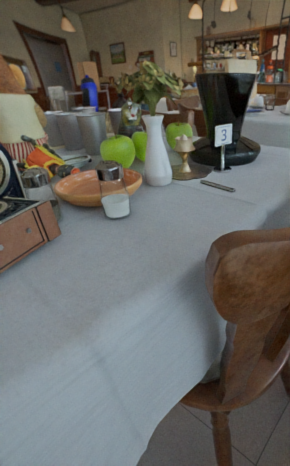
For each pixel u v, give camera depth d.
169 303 0.288
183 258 0.316
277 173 0.588
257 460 0.740
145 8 6.116
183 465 0.733
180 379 0.351
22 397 0.184
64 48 7.489
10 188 0.394
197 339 0.354
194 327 0.341
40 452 0.198
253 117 1.444
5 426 0.179
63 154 0.798
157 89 0.444
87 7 7.023
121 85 0.442
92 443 0.236
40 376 0.194
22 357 0.203
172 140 0.745
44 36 7.070
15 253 0.302
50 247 0.343
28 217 0.312
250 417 0.844
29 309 0.248
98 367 0.227
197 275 0.319
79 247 0.341
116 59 7.366
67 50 7.504
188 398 0.464
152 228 0.382
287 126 1.290
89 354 0.219
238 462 0.737
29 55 6.933
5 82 0.587
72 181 0.517
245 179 0.558
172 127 0.737
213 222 0.394
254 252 0.216
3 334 0.222
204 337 0.372
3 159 0.375
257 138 1.407
